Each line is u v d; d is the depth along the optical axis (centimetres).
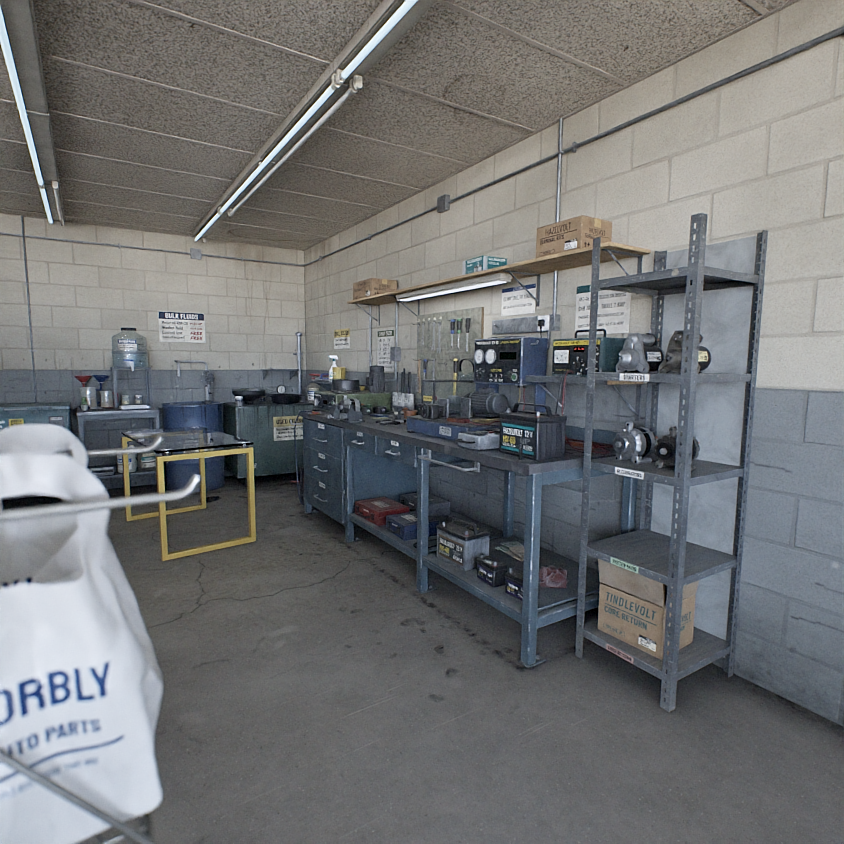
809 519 198.1
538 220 306.4
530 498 221.7
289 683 216.5
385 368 471.3
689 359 185.8
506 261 319.0
